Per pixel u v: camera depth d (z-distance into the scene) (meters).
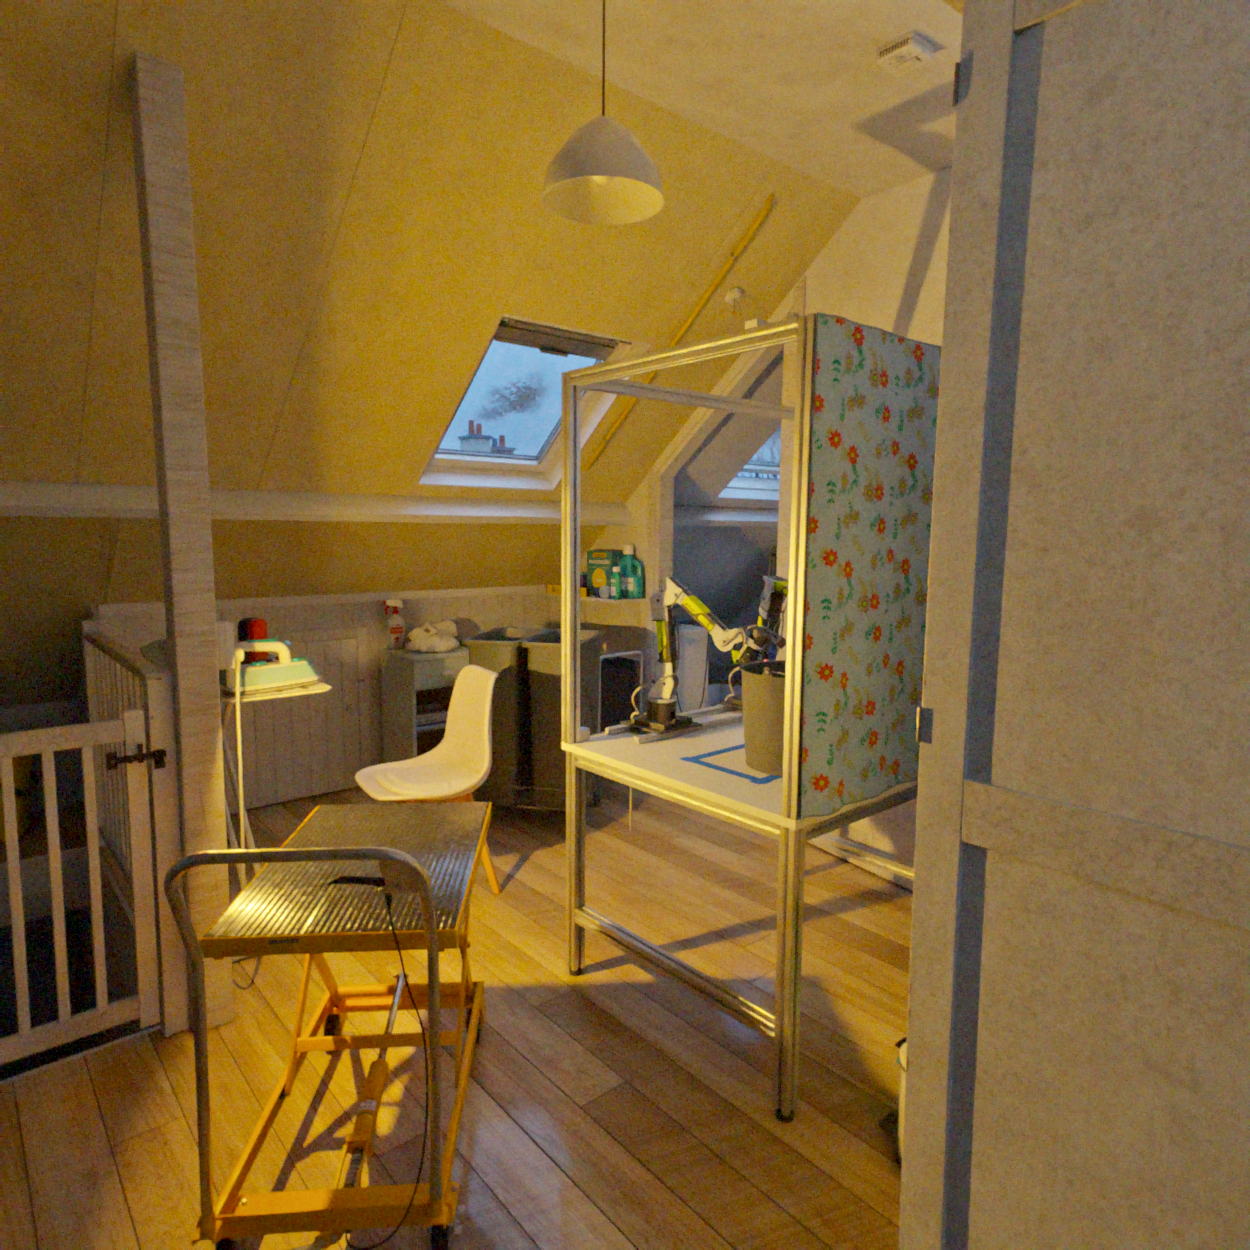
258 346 2.740
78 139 2.046
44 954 4.229
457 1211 1.606
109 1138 1.867
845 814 1.953
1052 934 0.941
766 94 2.530
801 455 1.738
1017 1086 0.987
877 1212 1.675
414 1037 1.882
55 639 3.580
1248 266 0.766
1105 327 0.857
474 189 2.577
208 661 2.159
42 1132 1.888
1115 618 0.868
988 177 0.930
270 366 2.826
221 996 2.265
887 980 2.520
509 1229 1.626
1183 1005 0.848
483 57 2.261
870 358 1.799
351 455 3.351
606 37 2.247
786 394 3.559
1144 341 0.832
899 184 3.175
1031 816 0.942
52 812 2.011
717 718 2.784
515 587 4.836
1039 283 0.903
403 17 2.104
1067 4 0.860
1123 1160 0.904
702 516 4.887
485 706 2.996
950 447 0.984
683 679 4.695
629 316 3.327
